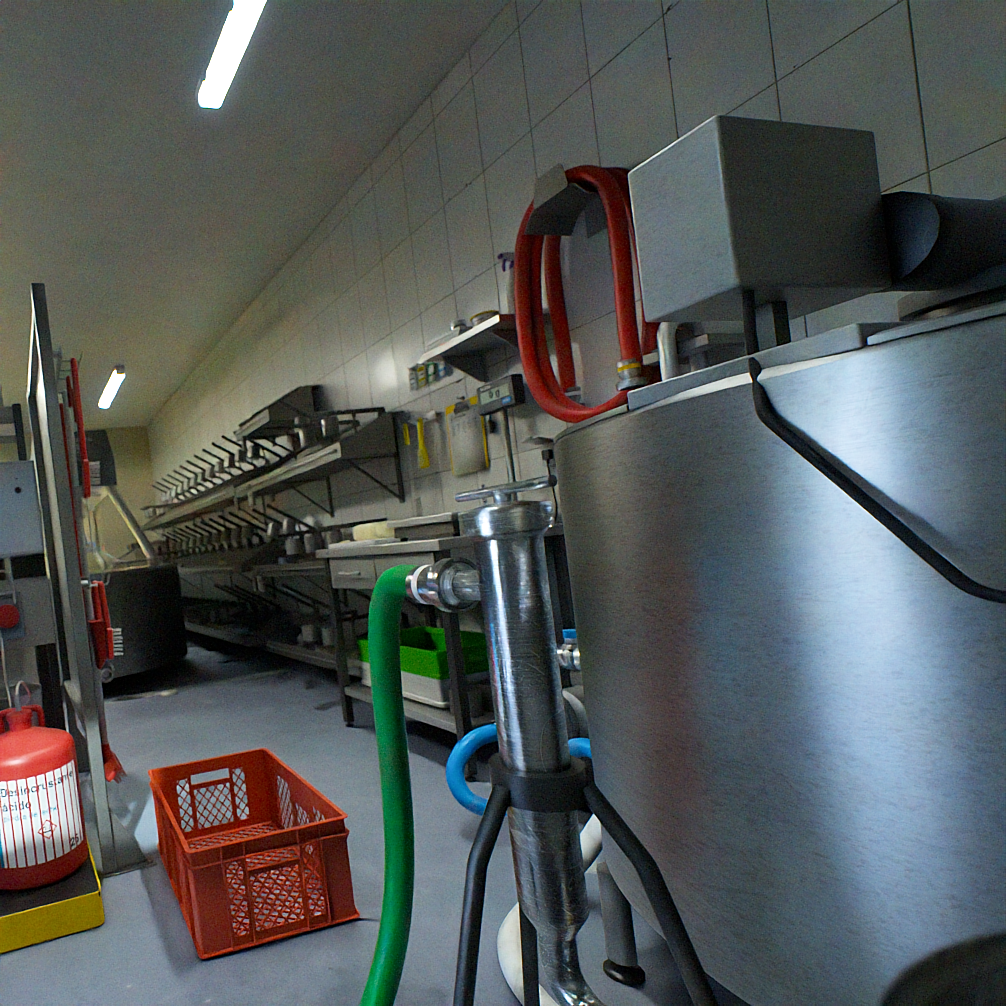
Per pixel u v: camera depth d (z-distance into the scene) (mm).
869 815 694
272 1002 1248
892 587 658
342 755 2616
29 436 8443
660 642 902
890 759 673
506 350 2549
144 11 2192
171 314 4947
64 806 1678
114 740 3252
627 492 929
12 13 2136
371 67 2588
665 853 945
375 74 2630
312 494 4312
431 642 3046
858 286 831
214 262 4153
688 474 827
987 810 620
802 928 763
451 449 2912
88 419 8084
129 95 2578
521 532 712
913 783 661
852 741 699
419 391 3099
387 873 1084
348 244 3537
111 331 5150
